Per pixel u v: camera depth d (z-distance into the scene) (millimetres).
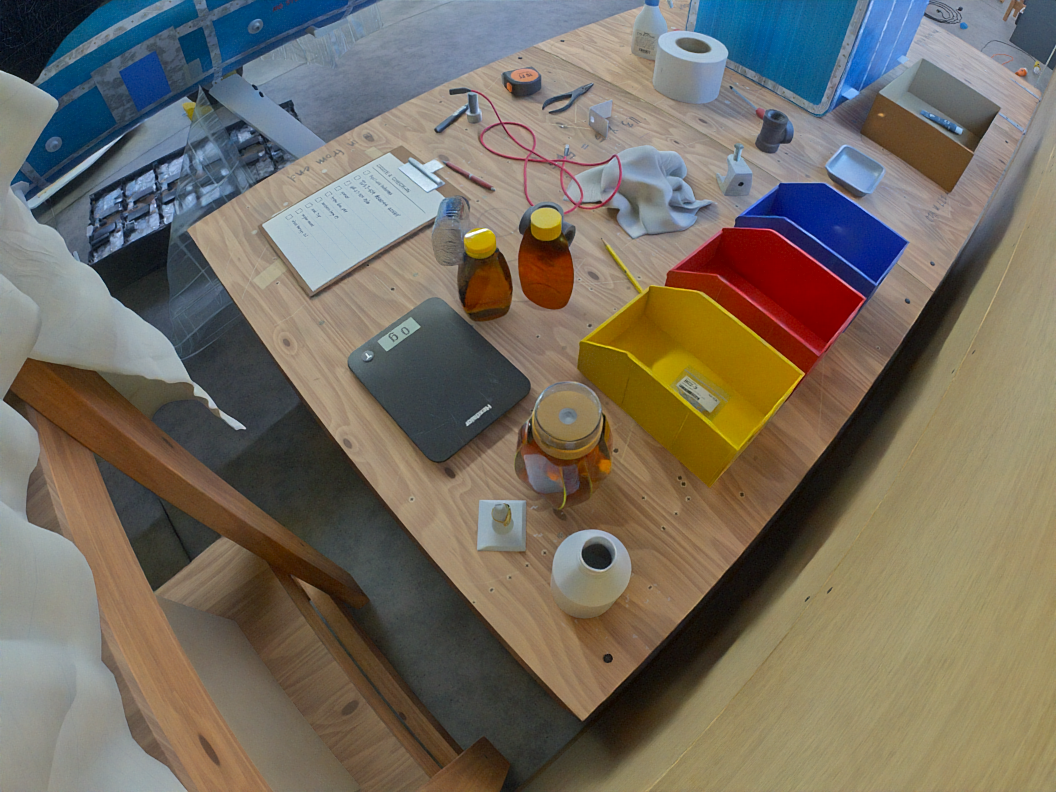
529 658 594
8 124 264
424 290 846
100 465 1430
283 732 600
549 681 582
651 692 843
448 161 1001
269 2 1116
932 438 530
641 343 792
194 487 587
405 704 977
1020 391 356
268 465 1440
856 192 962
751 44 1103
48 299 351
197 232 931
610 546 502
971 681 176
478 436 728
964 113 1118
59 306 359
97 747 125
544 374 773
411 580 1299
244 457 1451
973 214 972
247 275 872
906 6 983
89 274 413
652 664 1128
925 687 206
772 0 986
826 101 1060
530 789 918
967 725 156
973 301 856
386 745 687
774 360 655
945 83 1108
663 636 604
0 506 140
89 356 377
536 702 1162
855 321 821
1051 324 371
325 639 787
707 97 1097
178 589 783
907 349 1426
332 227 908
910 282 866
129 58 955
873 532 489
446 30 2624
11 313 208
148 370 474
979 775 129
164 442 578
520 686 1180
